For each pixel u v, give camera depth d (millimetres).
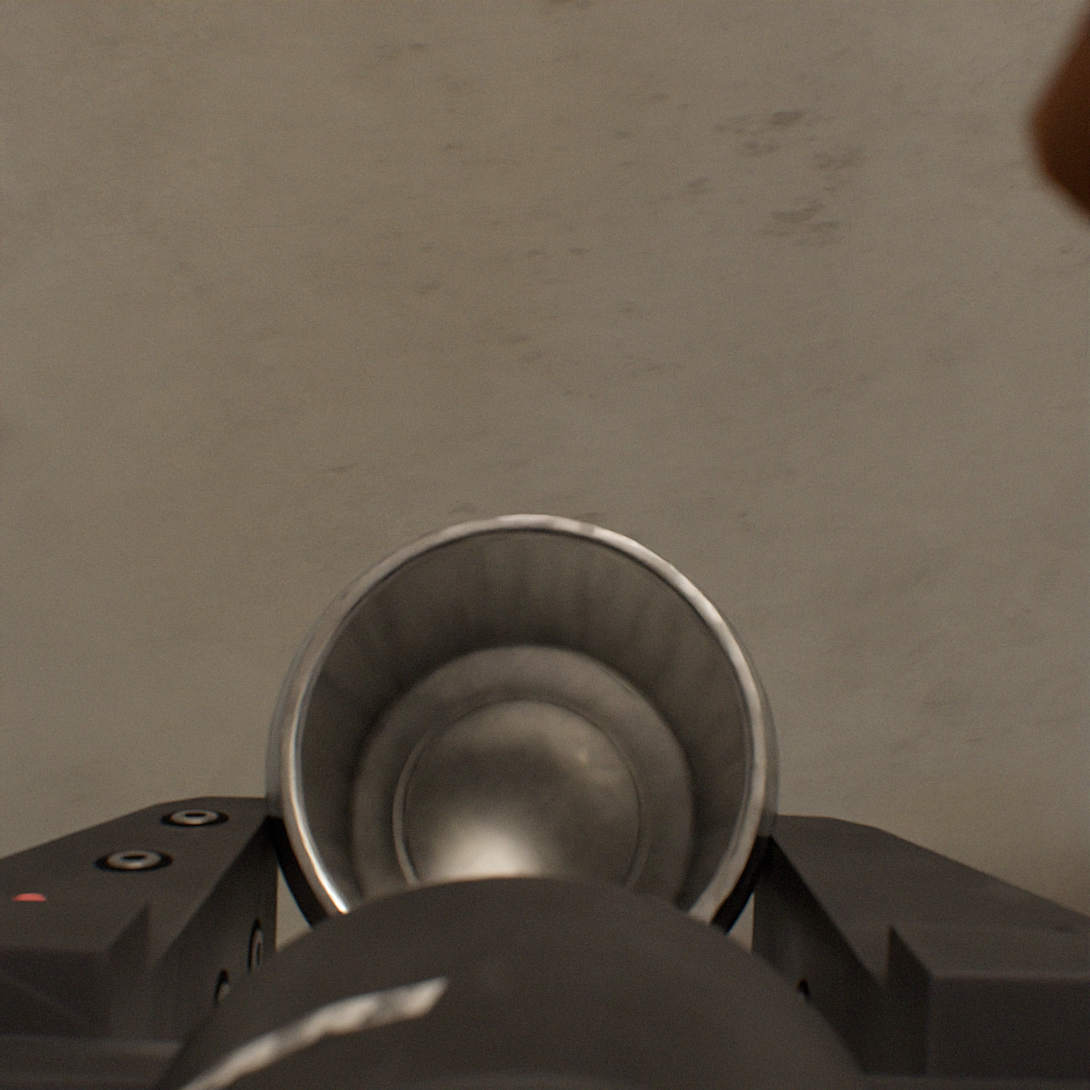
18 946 116
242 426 438
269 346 423
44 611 467
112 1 353
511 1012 78
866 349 468
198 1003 151
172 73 367
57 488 438
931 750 607
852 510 511
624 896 104
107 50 360
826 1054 93
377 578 181
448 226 410
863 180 428
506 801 279
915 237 445
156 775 524
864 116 415
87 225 388
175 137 378
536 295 430
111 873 160
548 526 183
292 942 104
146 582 468
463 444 459
